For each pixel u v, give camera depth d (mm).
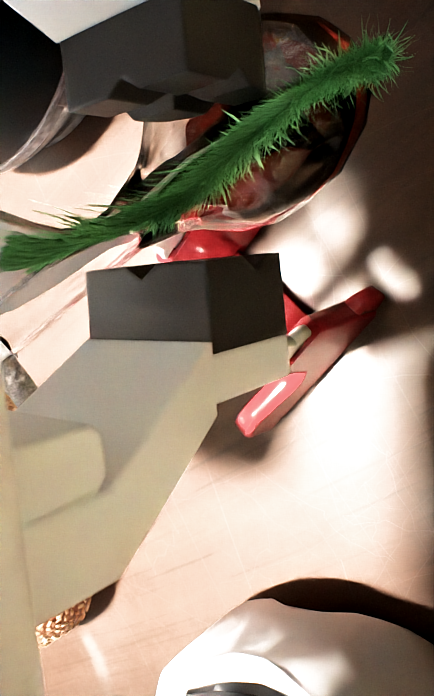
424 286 136
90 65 68
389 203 138
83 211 200
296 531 166
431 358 137
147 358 65
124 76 65
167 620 202
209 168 72
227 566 183
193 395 60
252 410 150
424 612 145
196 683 140
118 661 221
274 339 71
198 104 77
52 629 202
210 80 64
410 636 138
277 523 170
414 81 130
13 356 87
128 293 70
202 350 61
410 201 135
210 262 62
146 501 54
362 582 155
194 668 138
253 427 151
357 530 154
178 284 65
